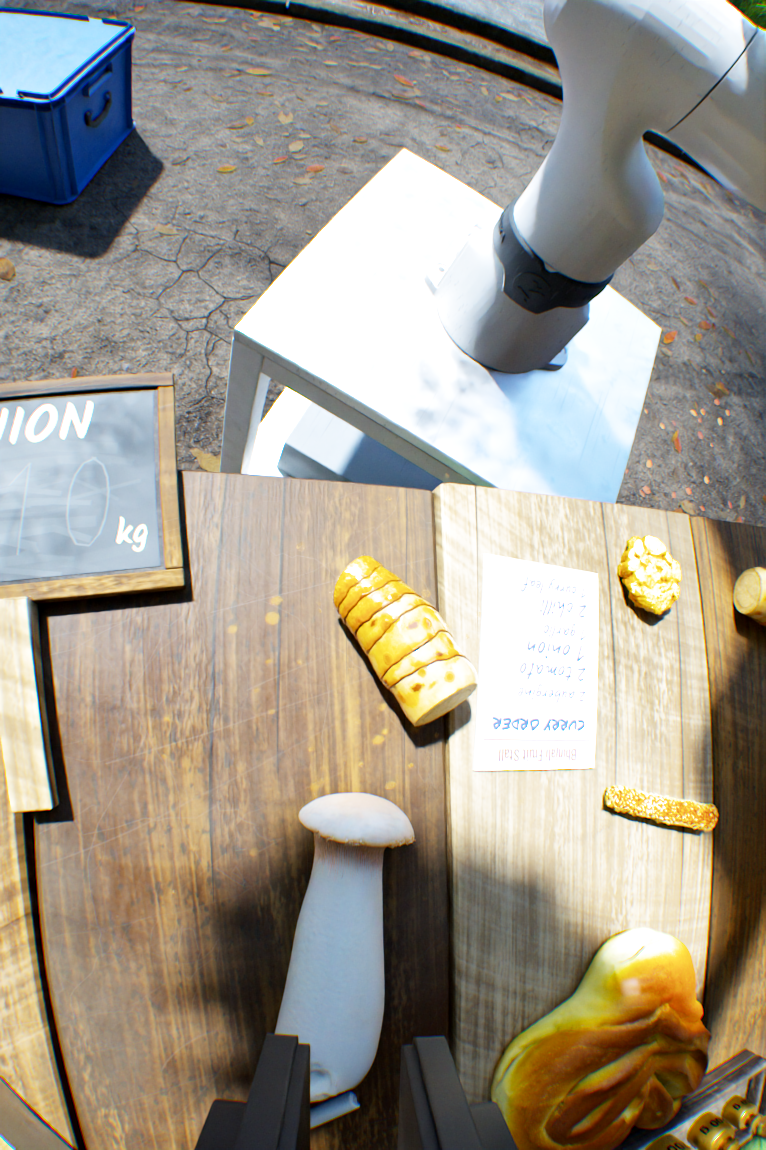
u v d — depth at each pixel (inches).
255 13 55.86
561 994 9.69
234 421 24.93
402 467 33.10
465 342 21.08
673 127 11.10
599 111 11.30
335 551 10.11
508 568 11.19
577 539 12.03
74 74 30.94
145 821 8.03
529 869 10.07
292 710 9.26
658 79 9.75
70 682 8.10
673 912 11.02
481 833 9.91
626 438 23.58
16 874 7.07
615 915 10.49
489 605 10.87
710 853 11.71
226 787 8.61
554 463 21.76
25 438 8.32
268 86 52.92
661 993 8.69
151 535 8.75
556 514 11.97
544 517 11.84
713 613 13.15
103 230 42.48
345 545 10.20
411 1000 8.72
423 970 8.93
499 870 9.87
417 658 8.71
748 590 12.90
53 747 7.78
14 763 7.06
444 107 61.94
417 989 8.81
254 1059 7.55
